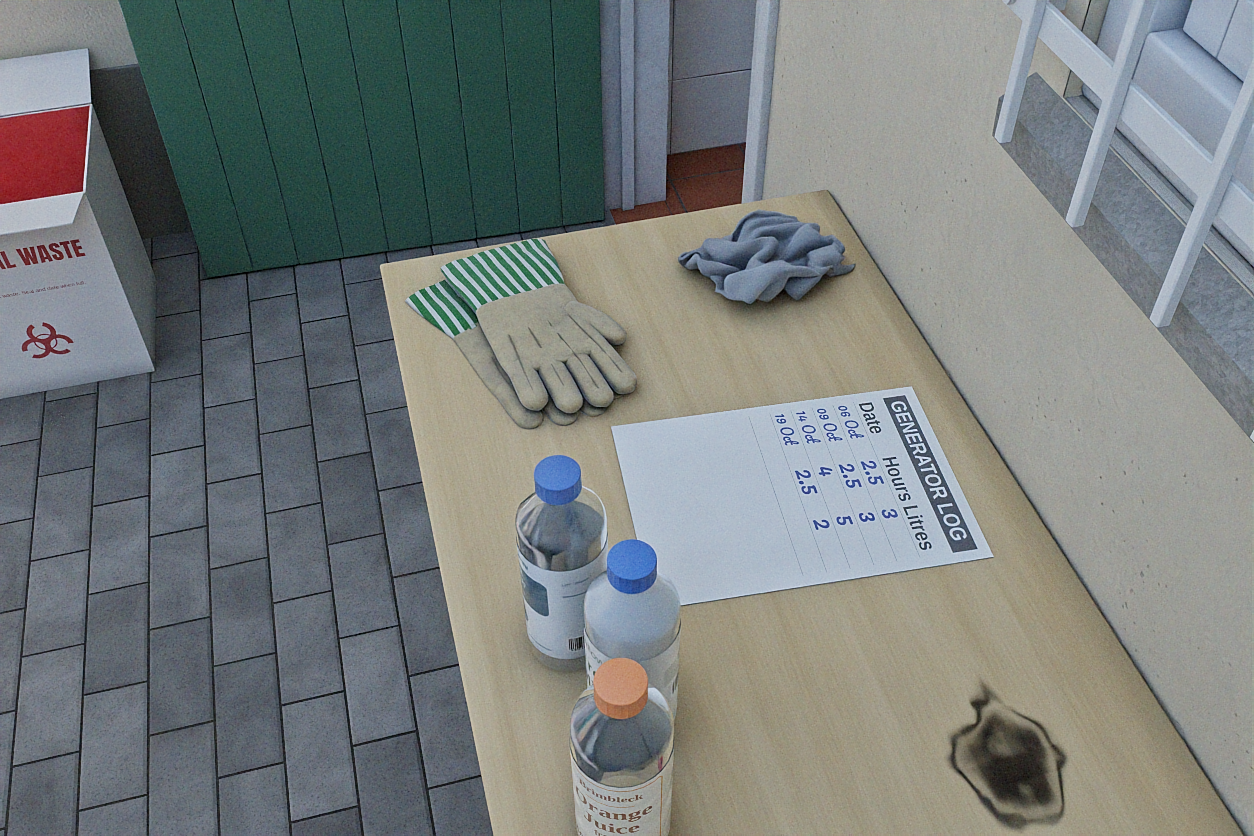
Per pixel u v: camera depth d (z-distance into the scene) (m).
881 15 1.194
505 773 0.897
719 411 1.158
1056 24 0.841
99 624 2.006
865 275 1.300
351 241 2.640
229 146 2.411
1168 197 0.829
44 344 2.313
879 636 0.981
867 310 1.260
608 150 2.686
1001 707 0.936
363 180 2.540
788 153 1.527
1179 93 0.809
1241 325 0.753
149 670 1.949
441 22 2.333
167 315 2.550
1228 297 0.766
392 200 2.591
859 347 1.221
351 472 2.242
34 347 2.311
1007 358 1.080
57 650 1.973
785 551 1.040
